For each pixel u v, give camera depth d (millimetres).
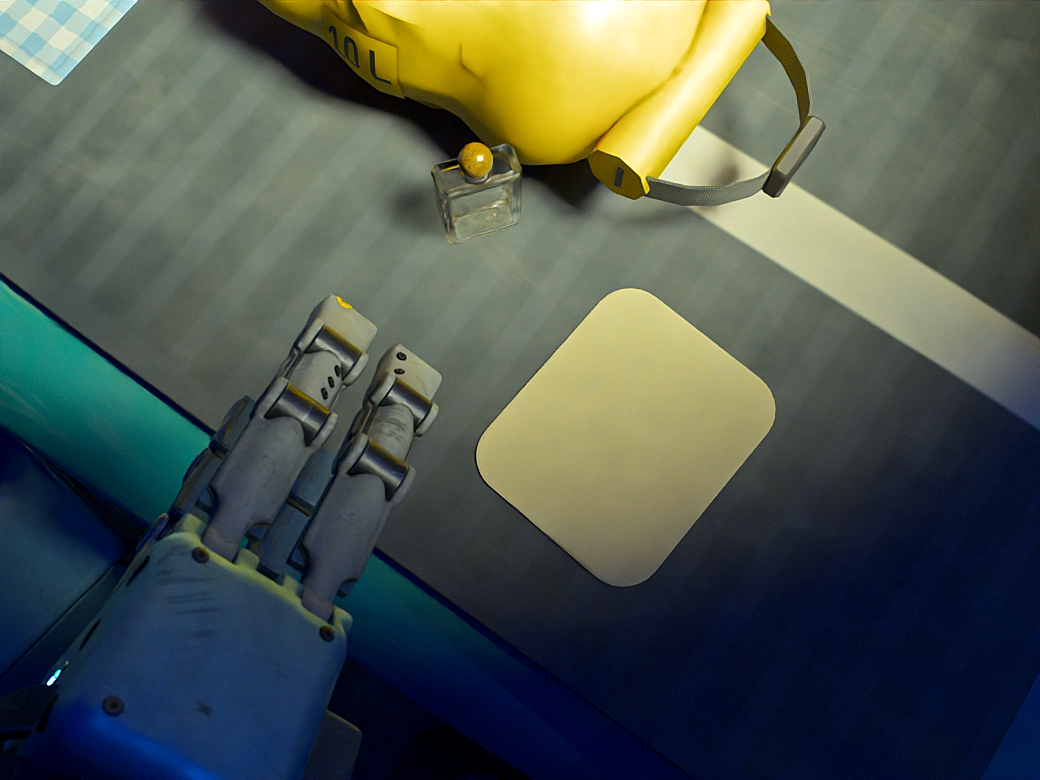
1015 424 570
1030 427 569
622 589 542
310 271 589
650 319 581
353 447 272
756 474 560
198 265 588
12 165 604
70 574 797
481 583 542
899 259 596
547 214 600
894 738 523
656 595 541
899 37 637
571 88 504
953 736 524
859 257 596
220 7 636
